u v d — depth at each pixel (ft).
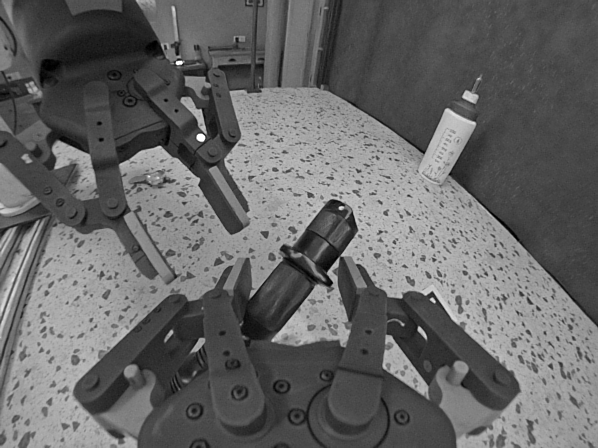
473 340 0.194
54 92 0.221
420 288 0.957
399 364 0.717
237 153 1.558
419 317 0.251
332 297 0.901
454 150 1.344
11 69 4.896
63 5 0.176
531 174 1.118
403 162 1.762
